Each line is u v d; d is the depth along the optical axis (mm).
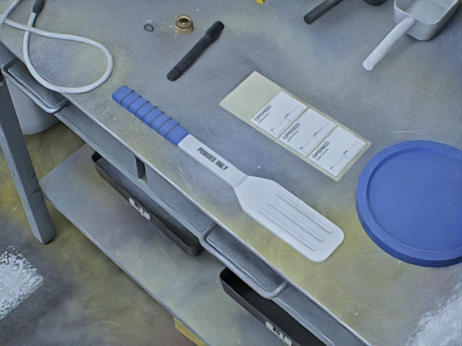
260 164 1245
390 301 1116
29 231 2237
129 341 2056
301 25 1407
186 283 1922
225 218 1192
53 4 1443
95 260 2186
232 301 1895
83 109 1310
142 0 1445
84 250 2204
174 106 1309
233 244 1276
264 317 1816
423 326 1094
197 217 1313
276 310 1878
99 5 1439
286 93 1322
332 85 1331
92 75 1348
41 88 1476
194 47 1360
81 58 1369
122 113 1302
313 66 1354
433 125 1284
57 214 2268
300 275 1138
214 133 1278
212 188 1221
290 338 1786
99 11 1431
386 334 1088
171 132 1262
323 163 1244
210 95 1321
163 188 1342
